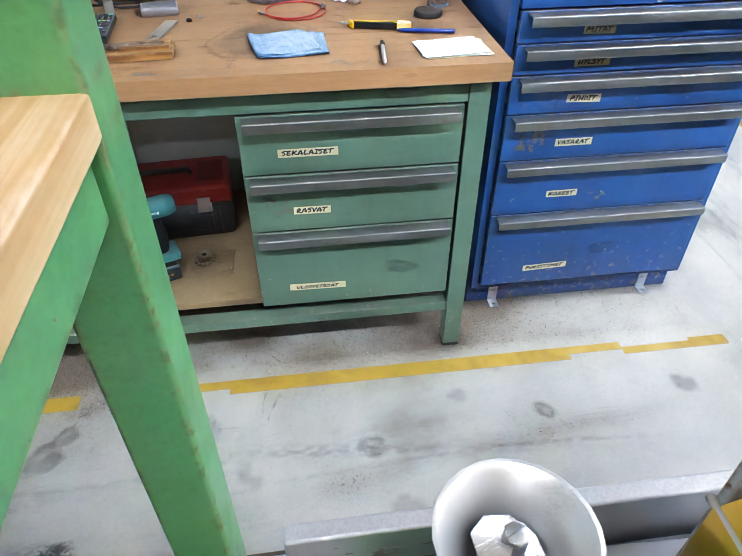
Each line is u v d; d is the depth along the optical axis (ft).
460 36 4.570
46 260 0.493
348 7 5.140
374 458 5.071
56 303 0.541
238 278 5.861
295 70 4.050
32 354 0.487
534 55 4.589
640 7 4.574
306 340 6.129
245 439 5.218
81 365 5.875
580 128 5.174
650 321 6.334
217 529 1.188
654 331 6.221
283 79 4.030
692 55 4.879
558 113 5.060
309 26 4.755
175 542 1.199
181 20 4.876
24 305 0.447
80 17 0.621
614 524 1.542
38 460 5.062
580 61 4.785
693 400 5.535
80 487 4.869
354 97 4.288
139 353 0.859
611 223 5.897
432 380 5.722
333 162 4.593
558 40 4.653
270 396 5.578
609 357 5.944
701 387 5.652
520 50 4.664
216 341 6.120
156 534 4.567
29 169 0.498
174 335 0.915
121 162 0.719
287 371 5.811
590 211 5.740
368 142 4.524
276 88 4.062
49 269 0.533
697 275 6.914
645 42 4.721
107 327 0.820
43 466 5.018
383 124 4.326
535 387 5.655
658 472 4.966
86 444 5.182
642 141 5.340
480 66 4.151
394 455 5.093
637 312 6.440
